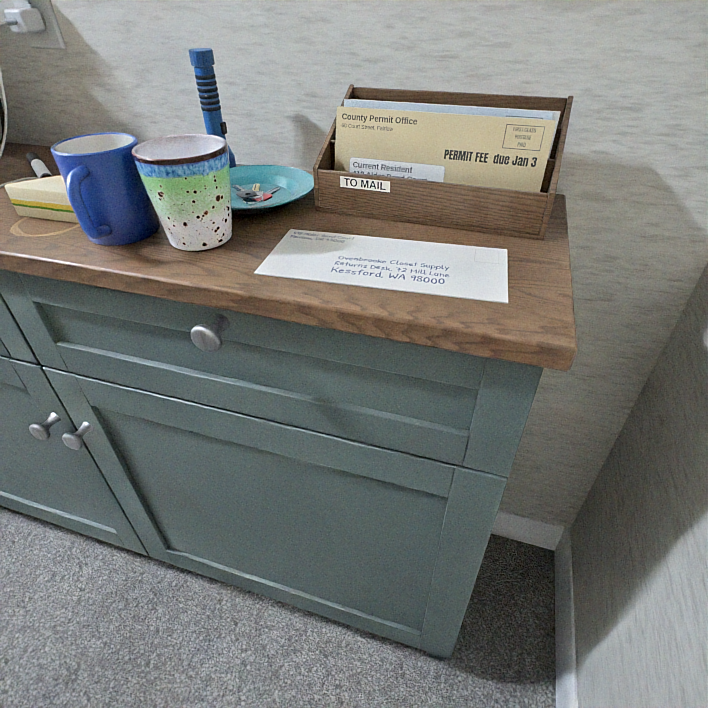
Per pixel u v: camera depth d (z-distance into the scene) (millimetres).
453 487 533
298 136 696
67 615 991
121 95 743
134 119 762
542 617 976
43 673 908
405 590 739
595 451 888
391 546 670
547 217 491
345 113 542
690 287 655
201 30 647
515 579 1038
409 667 909
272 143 715
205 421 608
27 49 745
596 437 866
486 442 475
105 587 1036
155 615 989
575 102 566
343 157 563
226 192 479
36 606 1006
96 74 735
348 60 614
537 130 485
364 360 458
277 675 901
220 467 683
